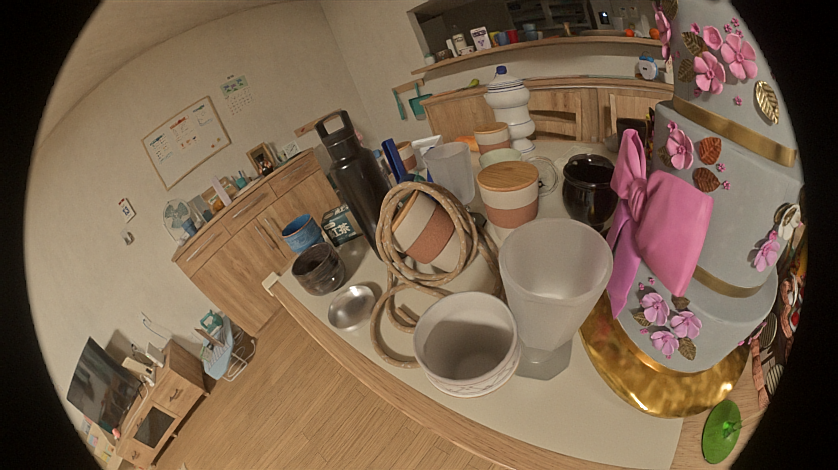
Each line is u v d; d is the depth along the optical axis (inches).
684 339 3.24
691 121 2.60
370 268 16.73
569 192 11.04
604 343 6.70
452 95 53.50
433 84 64.72
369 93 80.45
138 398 20.08
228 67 43.00
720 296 2.38
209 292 40.72
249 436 28.48
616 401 4.97
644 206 4.90
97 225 19.77
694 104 2.24
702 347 2.64
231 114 49.02
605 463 3.33
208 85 40.25
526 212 11.73
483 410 7.16
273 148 62.67
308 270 16.84
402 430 27.34
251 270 49.62
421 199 11.83
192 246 36.95
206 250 39.88
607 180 10.84
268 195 51.10
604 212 9.87
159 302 37.50
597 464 3.52
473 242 13.05
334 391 35.79
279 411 33.56
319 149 75.75
